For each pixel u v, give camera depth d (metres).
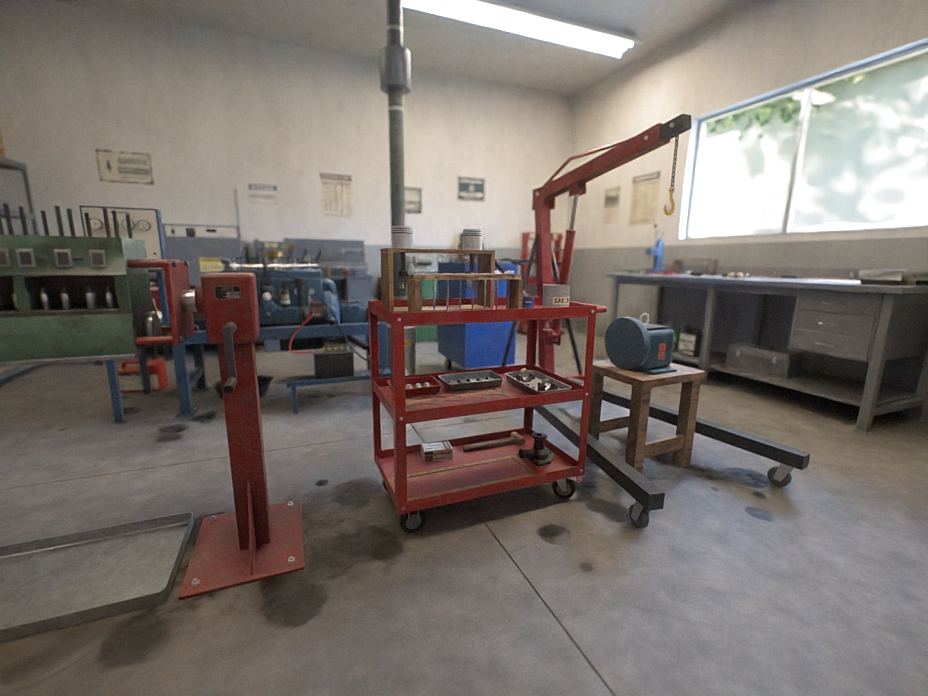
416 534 1.606
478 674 1.065
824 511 1.783
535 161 5.959
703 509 1.788
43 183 4.071
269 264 3.033
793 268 3.510
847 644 1.160
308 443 2.386
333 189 5.042
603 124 5.478
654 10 3.924
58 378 3.600
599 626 1.209
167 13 4.055
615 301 4.506
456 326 3.544
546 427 2.651
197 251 4.096
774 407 3.063
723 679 1.059
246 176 4.687
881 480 2.044
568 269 2.675
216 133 4.510
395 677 1.056
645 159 4.888
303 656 1.109
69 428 2.559
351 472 2.067
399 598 1.302
